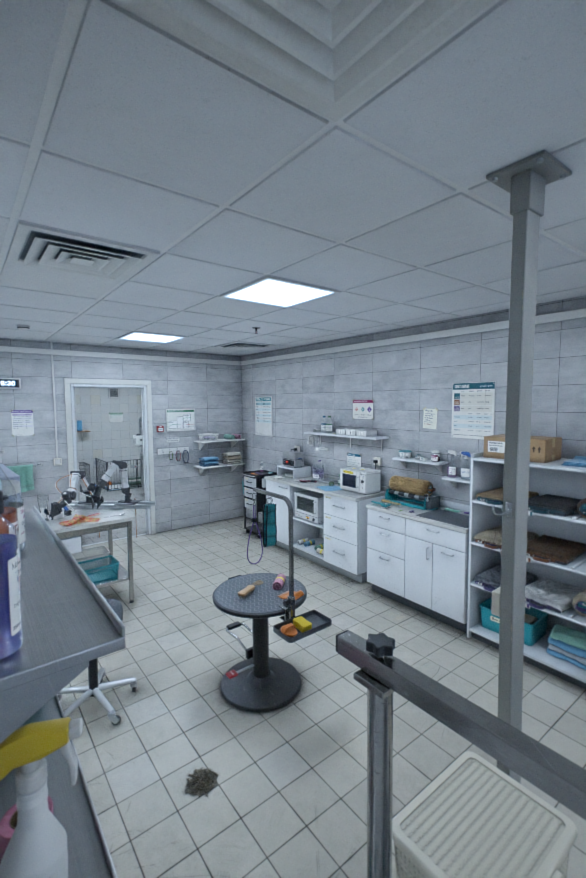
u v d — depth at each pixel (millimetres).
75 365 5265
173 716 2514
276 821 1892
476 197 1556
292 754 2240
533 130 1168
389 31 819
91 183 1429
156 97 1031
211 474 6485
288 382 5758
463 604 3315
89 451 9412
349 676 2862
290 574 2456
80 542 3616
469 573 3281
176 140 1197
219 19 802
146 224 1753
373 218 1705
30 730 486
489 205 1621
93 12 813
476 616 3367
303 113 1088
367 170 1354
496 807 1321
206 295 2908
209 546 5438
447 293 2900
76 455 5371
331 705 2593
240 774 2125
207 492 6461
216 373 6438
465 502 3809
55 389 5148
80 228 1794
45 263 2160
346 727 2420
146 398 5819
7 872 474
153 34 859
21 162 1309
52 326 4074
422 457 4032
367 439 4688
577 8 815
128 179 1403
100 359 5435
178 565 4815
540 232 1887
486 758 2216
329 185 1445
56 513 3697
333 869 1703
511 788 1385
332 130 1159
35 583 614
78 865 574
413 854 1184
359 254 2118
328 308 3332
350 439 4880
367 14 784
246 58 904
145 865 1724
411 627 3473
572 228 1832
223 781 2088
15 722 425
